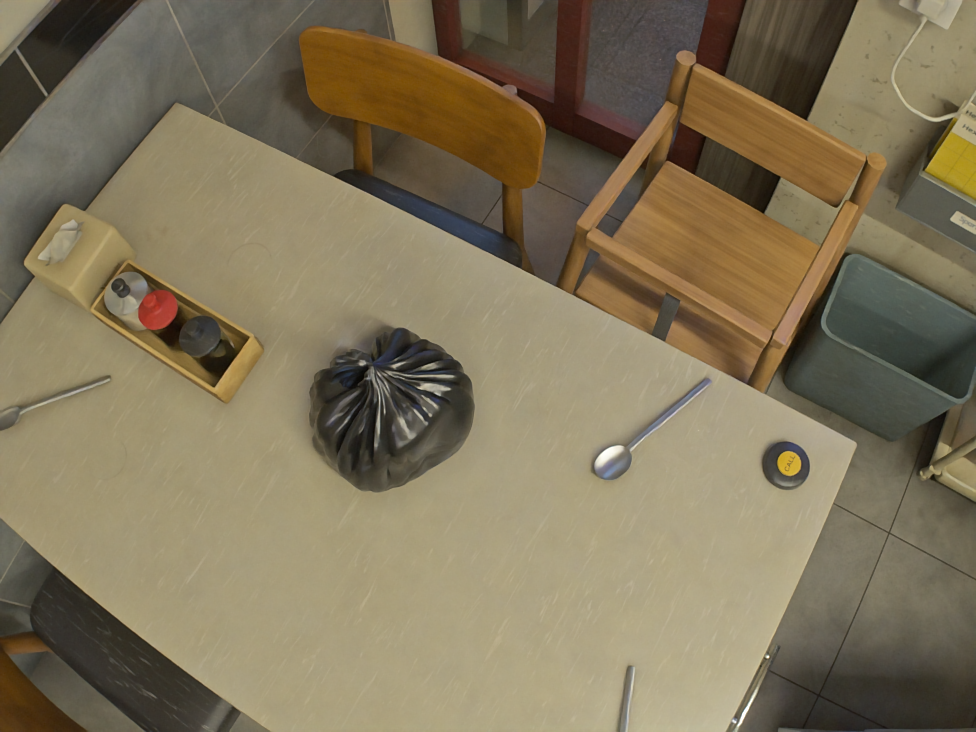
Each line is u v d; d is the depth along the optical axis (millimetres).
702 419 1087
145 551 1026
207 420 1095
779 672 1642
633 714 947
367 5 1702
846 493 1786
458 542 1030
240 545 1030
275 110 1599
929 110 1243
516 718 948
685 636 981
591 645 980
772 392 1880
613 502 1047
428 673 969
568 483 1057
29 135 1049
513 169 1332
